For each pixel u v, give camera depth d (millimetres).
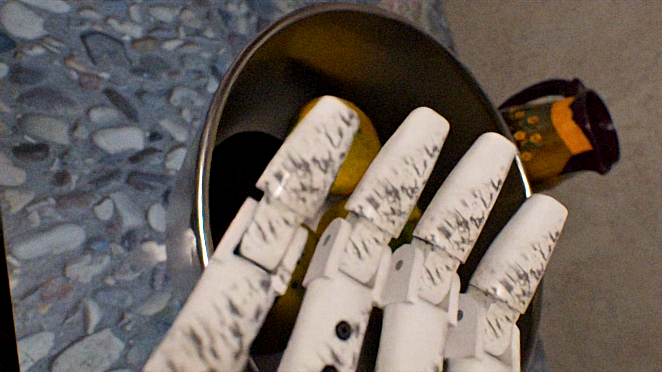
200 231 100
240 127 275
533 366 611
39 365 252
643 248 685
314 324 57
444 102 242
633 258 700
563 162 392
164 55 359
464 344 73
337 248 65
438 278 74
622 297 725
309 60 211
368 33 197
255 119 275
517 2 818
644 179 669
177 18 376
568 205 787
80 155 297
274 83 224
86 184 294
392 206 68
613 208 717
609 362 762
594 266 760
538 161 405
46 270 267
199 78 375
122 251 298
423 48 209
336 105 62
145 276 304
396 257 81
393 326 68
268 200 60
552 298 845
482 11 892
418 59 219
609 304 747
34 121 284
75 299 273
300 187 60
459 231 74
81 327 271
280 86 234
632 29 653
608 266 738
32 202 271
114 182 306
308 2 498
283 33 158
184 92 362
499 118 222
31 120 283
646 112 653
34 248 266
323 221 213
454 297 74
